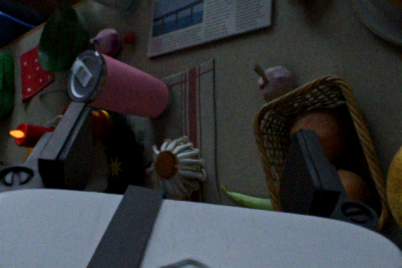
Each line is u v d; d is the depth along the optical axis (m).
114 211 0.095
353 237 0.098
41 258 0.082
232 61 0.759
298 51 0.679
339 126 0.575
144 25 0.927
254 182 0.689
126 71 0.741
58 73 1.110
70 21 1.073
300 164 0.153
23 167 0.128
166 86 0.824
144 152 0.857
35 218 0.091
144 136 0.858
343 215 0.127
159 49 0.872
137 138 0.877
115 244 0.083
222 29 0.776
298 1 0.662
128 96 0.744
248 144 0.708
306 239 0.095
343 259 0.091
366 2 0.615
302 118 0.597
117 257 0.080
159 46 0.873
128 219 0.091
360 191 0.544
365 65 0.608
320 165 0.144
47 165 0.129
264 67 0.715
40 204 0.094
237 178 0.710
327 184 0.135
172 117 0.825
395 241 0.128
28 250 0.083
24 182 0.123
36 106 1.150
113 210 0.095
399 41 0.571
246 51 0.744
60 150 0.133
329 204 0.135
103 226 0.090
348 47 0.629
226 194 0.718
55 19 1.070
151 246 0.087
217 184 0.734
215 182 0.734
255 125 0.623
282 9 0.712
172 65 0.852
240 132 0.722
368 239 0.098
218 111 0.759
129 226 0.089
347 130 0.584
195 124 0.785
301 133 0.164
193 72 0.810
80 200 0.097
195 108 0.792
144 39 0.919
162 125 0.838
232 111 0.740
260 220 0.098
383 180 0.505
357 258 0.092
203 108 0.779
